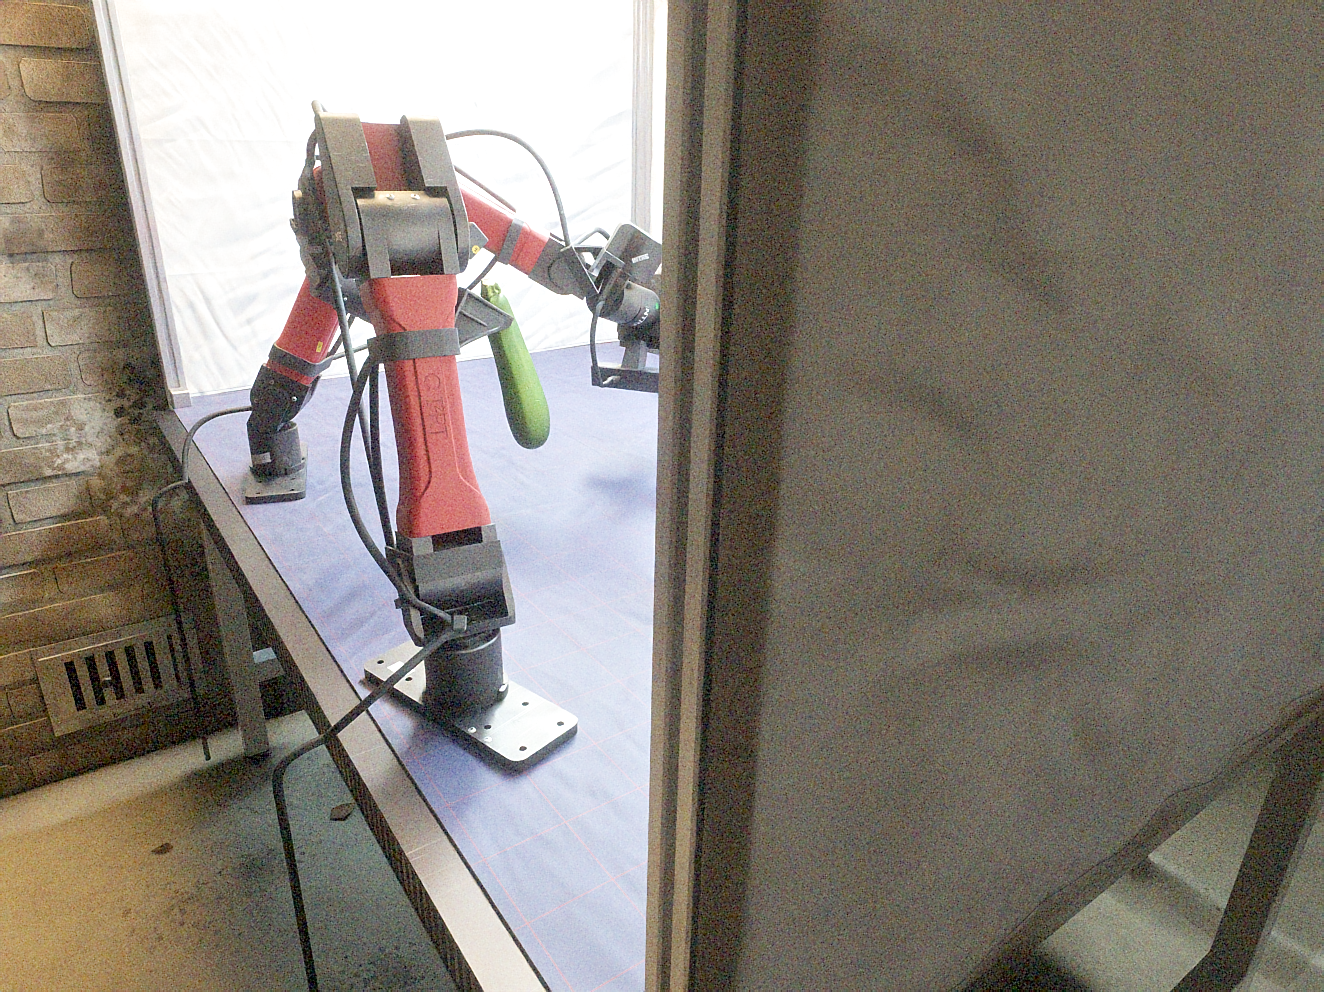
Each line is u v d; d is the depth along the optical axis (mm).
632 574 959
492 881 567
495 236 1087
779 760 342
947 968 487
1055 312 345
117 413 1541
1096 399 378
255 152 1459
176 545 1670
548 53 1688
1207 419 461
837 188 263
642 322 1194
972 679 404
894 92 261
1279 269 449
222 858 1525
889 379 299
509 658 803
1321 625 738
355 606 881
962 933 482
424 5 1533
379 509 719
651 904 370
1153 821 651
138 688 1768
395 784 651
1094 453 394
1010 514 375
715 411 268
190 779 1703
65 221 1412
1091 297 352
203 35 1366
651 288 1220
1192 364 432
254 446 1155
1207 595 541
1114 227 344
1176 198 367
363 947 1368
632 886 566
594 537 1042
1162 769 602
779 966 392
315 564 961
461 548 683
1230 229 410
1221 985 1094
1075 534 408
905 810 409
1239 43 358
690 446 291
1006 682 417
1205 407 455
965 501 354
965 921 479
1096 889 657
